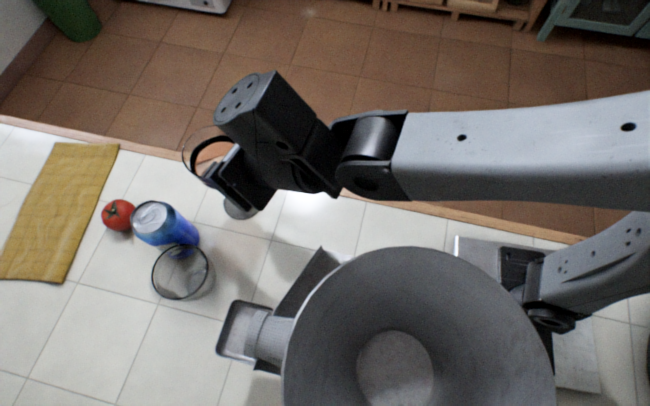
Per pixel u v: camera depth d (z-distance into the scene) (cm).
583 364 51.1
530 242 60.5
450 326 28.8
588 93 183.4
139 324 56.1
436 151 24.8
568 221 154.9
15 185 66.7
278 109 28.2
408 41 200.6
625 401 50.7
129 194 65.5
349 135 34.3
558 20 183.7
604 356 53.1
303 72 192.5
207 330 55.5
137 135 177.3
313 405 24.4
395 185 28.2
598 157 19.2
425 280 27.9
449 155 24.2
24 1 188.0
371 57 196.1
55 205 64.6
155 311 56.9
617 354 53.2
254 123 28.3
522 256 56.7
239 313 45.0
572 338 52.5
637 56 193.1
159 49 201.3
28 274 59.2
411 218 62.7
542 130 21.9
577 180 19.8
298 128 29.8
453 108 180.9
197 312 56.7
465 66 192.3
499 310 25.5
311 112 31.0
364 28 205.4
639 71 188.8
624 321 55.1
